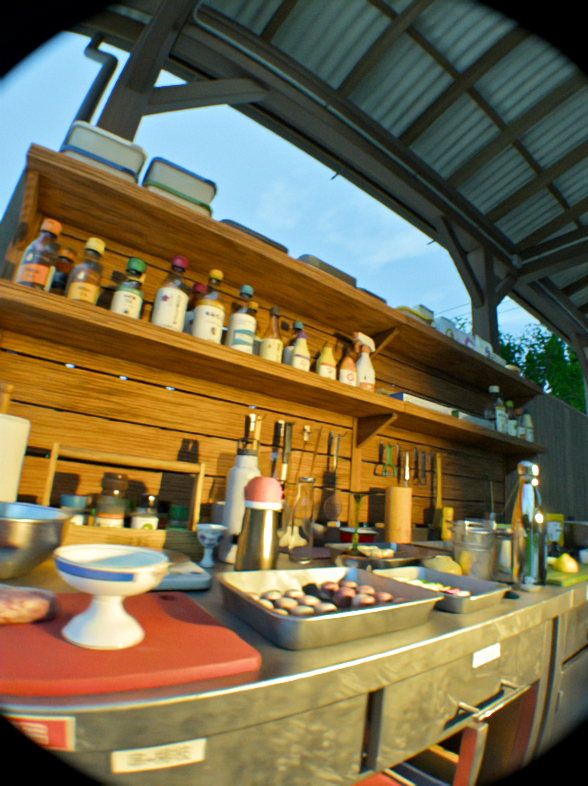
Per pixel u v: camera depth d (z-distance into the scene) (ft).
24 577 1.561
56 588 1.503
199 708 0.865
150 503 2.409
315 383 3.193
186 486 3.110
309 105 5.098
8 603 0.983
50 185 2.393
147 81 3.639
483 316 7.239
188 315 3.060
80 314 2.207
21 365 2.534
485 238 7.686
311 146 6.271
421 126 6.102
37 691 0.716
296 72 5.065
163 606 1.395
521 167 7.251
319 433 3.781
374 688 1.194
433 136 6.714
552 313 9.814
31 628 0.989
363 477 4.283
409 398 4.078
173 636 1.125
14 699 0.665
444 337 4.452
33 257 2.181
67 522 1.670
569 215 7.920
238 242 2.951
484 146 6.877
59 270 2.518
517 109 6.128
